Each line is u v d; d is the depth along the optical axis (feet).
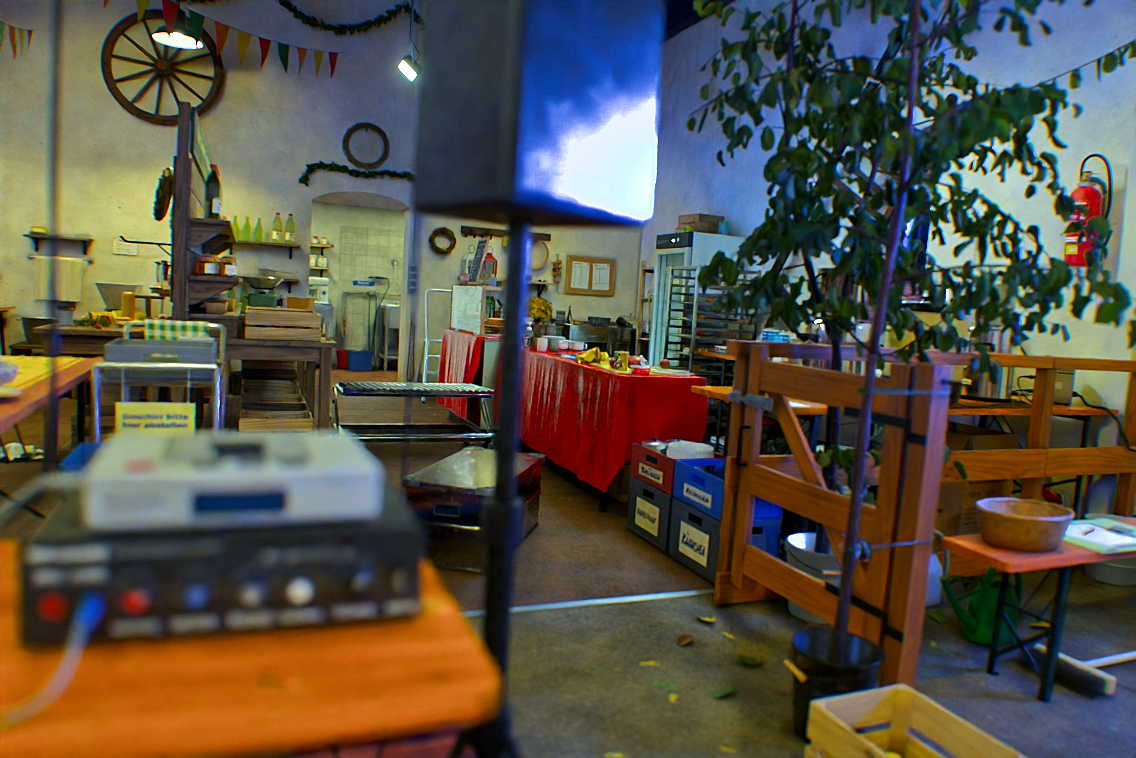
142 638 2.356
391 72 26.126
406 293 27.288
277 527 2.523
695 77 26.803
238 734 1.999
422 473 10.865
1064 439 14.215
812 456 8.516
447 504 10.321
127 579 2.322
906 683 7.146
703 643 8.585
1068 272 6.330
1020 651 8.772
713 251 23.180
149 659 2.275
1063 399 13.152
